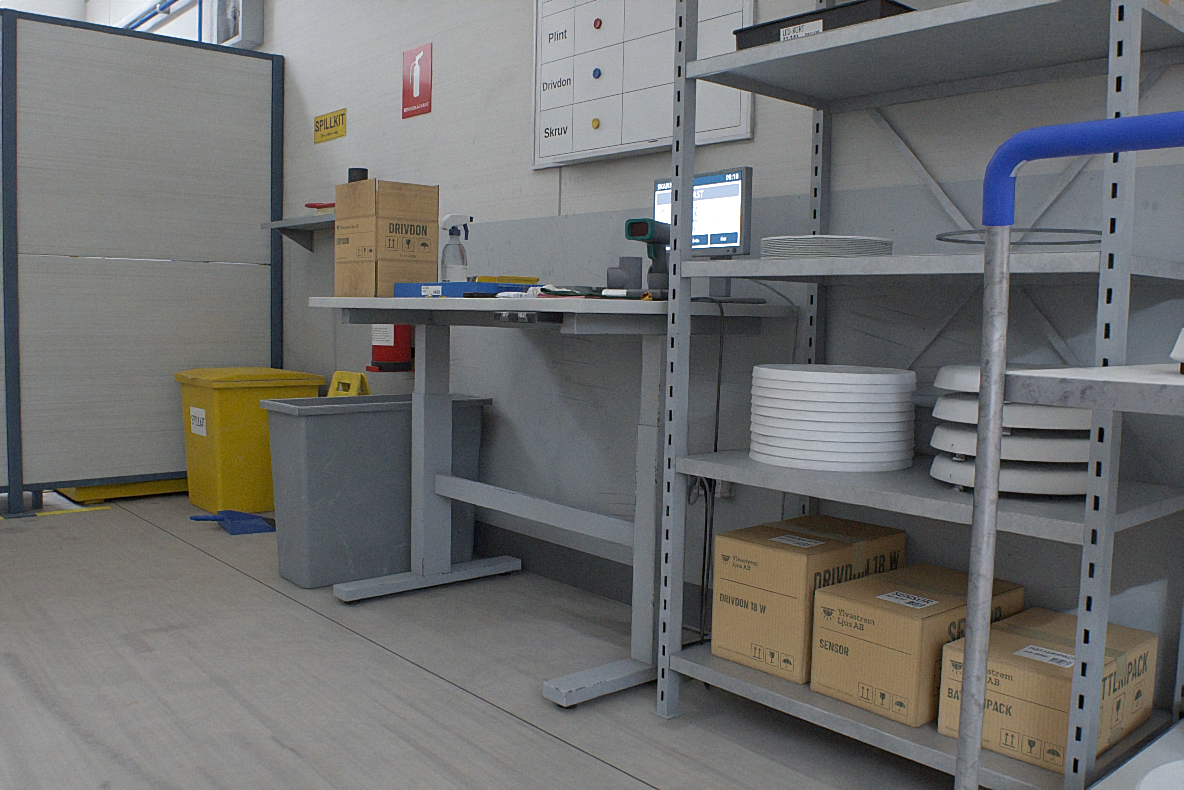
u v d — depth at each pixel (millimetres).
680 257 2064
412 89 3762
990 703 1660
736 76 2130
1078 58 1887
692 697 2260
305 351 4523
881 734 1744
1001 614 1912
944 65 1983
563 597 3041
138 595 2938
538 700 2225
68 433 4117
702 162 2690
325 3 4274
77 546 3507
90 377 4158
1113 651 1687
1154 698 1870
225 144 4455
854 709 1841
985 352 1041
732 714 2166
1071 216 1960
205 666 2375
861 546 2063
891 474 1912
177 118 4308
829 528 2183
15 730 1971
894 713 1786
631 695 2266
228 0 4799
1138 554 1887
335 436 3058
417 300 2452
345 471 3094
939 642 1779
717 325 2390
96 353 4167
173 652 2463
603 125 2961
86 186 4089
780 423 1987
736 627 2078
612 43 2918
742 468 1962
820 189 2353
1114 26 1402
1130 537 1897
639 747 1991
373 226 2711
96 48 4068
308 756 1911
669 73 2752
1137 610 1891
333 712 2127
